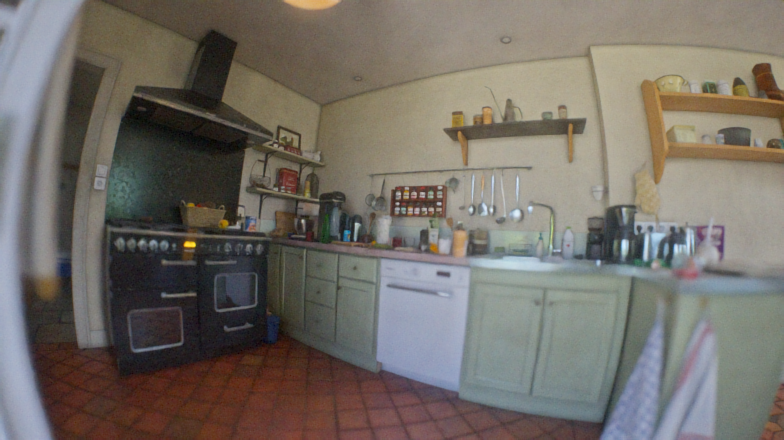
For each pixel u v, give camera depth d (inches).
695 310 21.54
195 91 62.16
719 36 37.06
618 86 58.76
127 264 40.75
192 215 65.04
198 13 55.07
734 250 39.84
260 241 72.33
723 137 38.67
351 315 72.52
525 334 50.55
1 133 6.41
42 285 11.57
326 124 119.75
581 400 42.33
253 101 91.20
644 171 53.18
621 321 41.68
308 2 39.68
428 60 84.77
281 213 105.03
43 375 23.44
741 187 39.43
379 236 76.47
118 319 37.68
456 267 59.90
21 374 6.62
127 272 40.63
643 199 53.21
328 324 76.10
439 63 85.97
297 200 113.12
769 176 34.05
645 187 52.71
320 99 116.72
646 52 53.88
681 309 22.61
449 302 60.00
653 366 23.33
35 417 6.46
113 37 43.69
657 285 30.12
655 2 38.84
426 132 94.00
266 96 96.07
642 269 36.38
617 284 43.07
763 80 30.35
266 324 72.97
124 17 44.66
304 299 82.56
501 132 76.69
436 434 43.42
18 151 7.93
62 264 79.34
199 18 57.17
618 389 37.63
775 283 14.87
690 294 22.21
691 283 21.97
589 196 66.67
